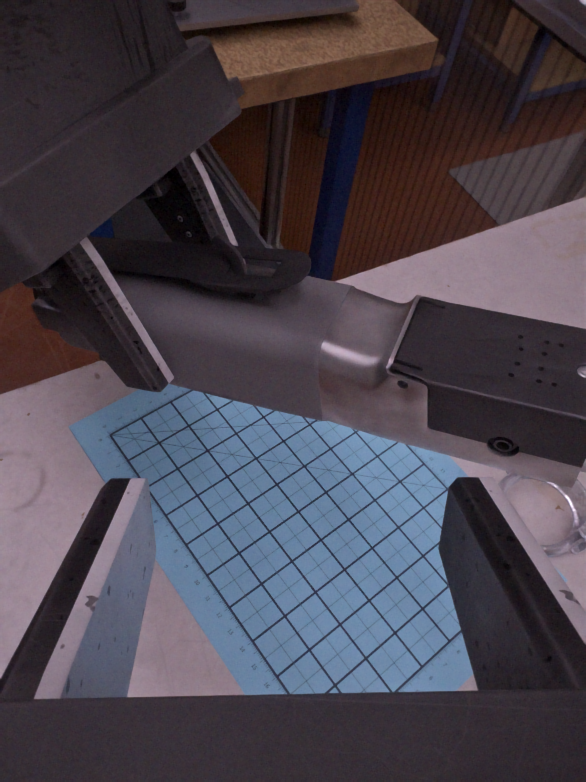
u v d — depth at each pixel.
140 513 0.115
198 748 0.055
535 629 0.085
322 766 0.054
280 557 0.410
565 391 0.170
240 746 0.055
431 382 0.176
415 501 0.444
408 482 0.451
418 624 0.397
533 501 0.457
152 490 0.425
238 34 0.764
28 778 0.053
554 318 0.562
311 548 0.416
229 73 0.716
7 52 0.150
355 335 0.190
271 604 0.393
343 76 0.784
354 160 0.988
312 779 0.053
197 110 0.190
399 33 0.811
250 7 0.747
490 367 0.178
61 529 0.406
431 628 0.396
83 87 0.165
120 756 0.054
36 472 0.425
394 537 0.427
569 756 0.055
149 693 0.360
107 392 0.466
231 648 0.376
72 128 0.163
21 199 0.154
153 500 0.421
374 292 0.554
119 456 0.436
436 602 0.406
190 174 0.205
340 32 0.795
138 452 0.439
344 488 0.443
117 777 0.053
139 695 0.359
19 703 0.059
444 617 0.401
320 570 0.408
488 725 0.058
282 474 0.443
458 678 0.382
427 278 0.571
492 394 0.171
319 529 0.424
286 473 0.444
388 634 0.391
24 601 0.379
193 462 0.440
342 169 0.991
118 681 0.099
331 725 0.057
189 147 0.190
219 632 0.380
